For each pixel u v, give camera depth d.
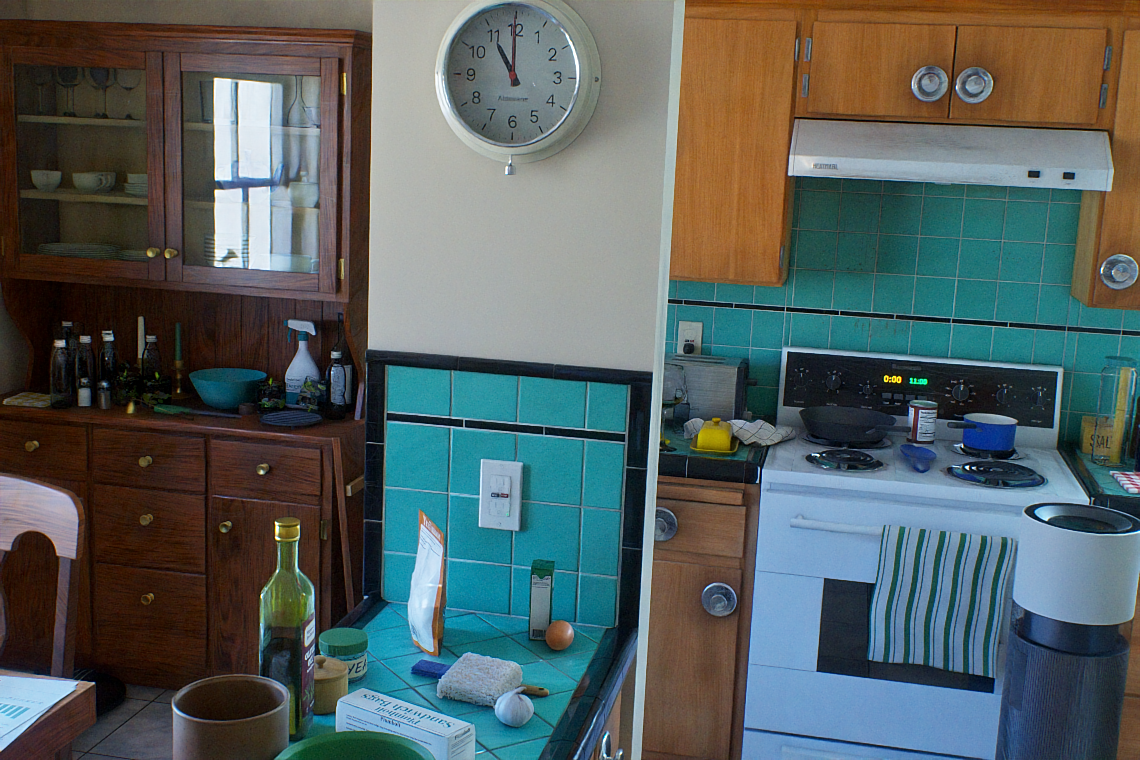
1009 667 2.835
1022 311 3.683
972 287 3.700
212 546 3.864
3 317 4.172
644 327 2.070
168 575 3.910
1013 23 3.290
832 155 3.297
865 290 3.762
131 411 3.900
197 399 4.132
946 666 3.160
